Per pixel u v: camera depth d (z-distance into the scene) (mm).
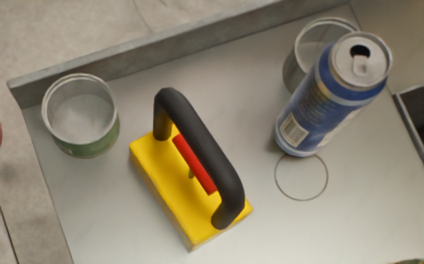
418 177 485
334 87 350
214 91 499
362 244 474
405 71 503
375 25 511
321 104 372
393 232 476
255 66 503
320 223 477
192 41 483
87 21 1474
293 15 502
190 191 430
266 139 491
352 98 351
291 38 508
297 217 478
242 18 473
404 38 508
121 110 495
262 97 498
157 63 501
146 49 467
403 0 515
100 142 455
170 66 503
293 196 481
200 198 429
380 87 350
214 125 493
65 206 479
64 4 1483
